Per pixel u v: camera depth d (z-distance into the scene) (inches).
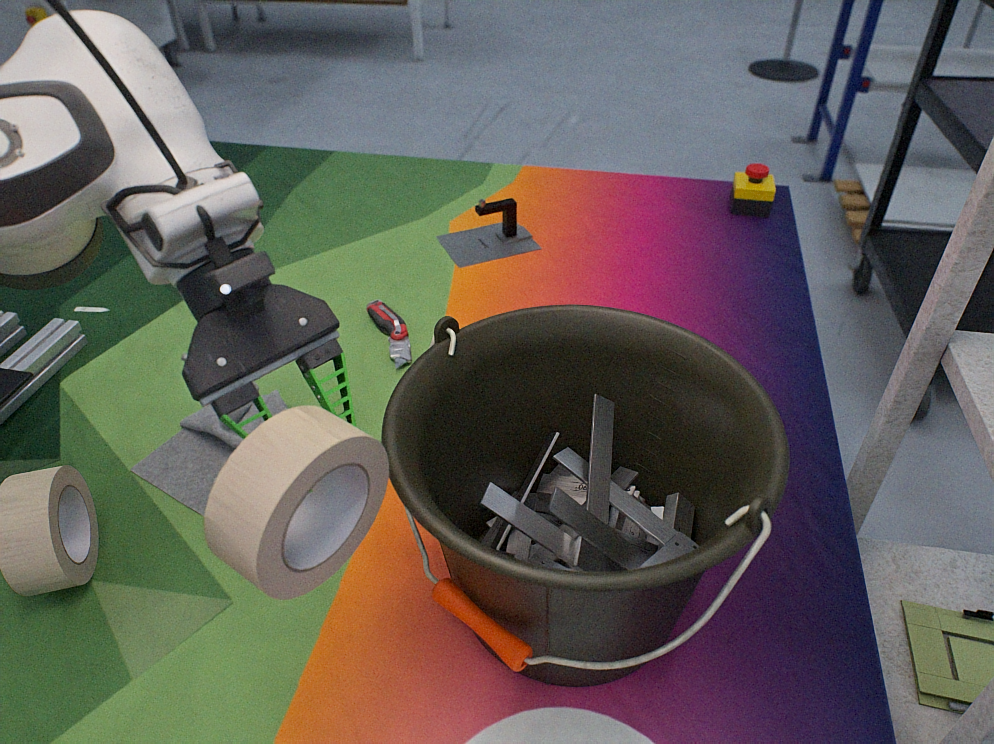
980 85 78.63
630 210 53.81
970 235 27.58
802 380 38.74
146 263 19.46
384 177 58.85
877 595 37.56
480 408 28.26
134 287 46.84
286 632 27.90
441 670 26.62
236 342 19.98
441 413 26.29
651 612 22.37
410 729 25.01
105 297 46.00
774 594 28.82
